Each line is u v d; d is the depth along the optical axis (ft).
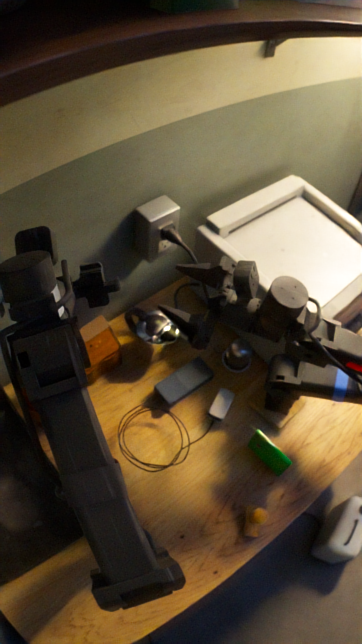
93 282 1.886
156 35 0.778
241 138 2.911
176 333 3.067
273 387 2.686
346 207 5.276
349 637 3.803
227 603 4.195
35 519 2.485
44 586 2.232
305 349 2.299
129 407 3.010
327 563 4.480
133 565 1.145
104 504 1.207
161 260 3.333
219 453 2.856
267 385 2.729
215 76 2.311
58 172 2.117
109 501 1.213
